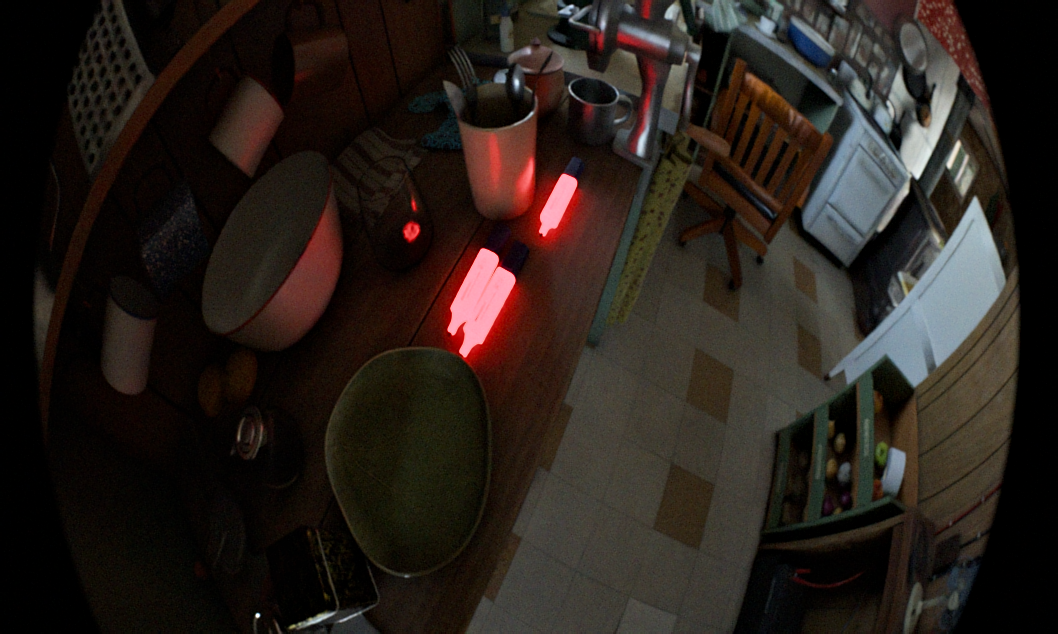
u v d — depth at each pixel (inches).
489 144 13.12
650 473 42.90
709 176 46.22
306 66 9.83
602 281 15.19
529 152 14.39
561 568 37.96
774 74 56.53
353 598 7.67
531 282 15.23
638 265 38.39
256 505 10.37
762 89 27.91
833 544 20.62
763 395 46.47
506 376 13.32
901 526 9.69
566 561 38.36
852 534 17.13
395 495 10.87
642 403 47.49
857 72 35.66
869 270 48.46
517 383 13.18
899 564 7.67
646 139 17.93
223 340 14.42
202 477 9.78
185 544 7.75
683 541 38.13
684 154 26.73
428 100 22.96
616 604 35.24
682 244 59.14
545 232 15.96
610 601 35.50
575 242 16.21
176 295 10.01
